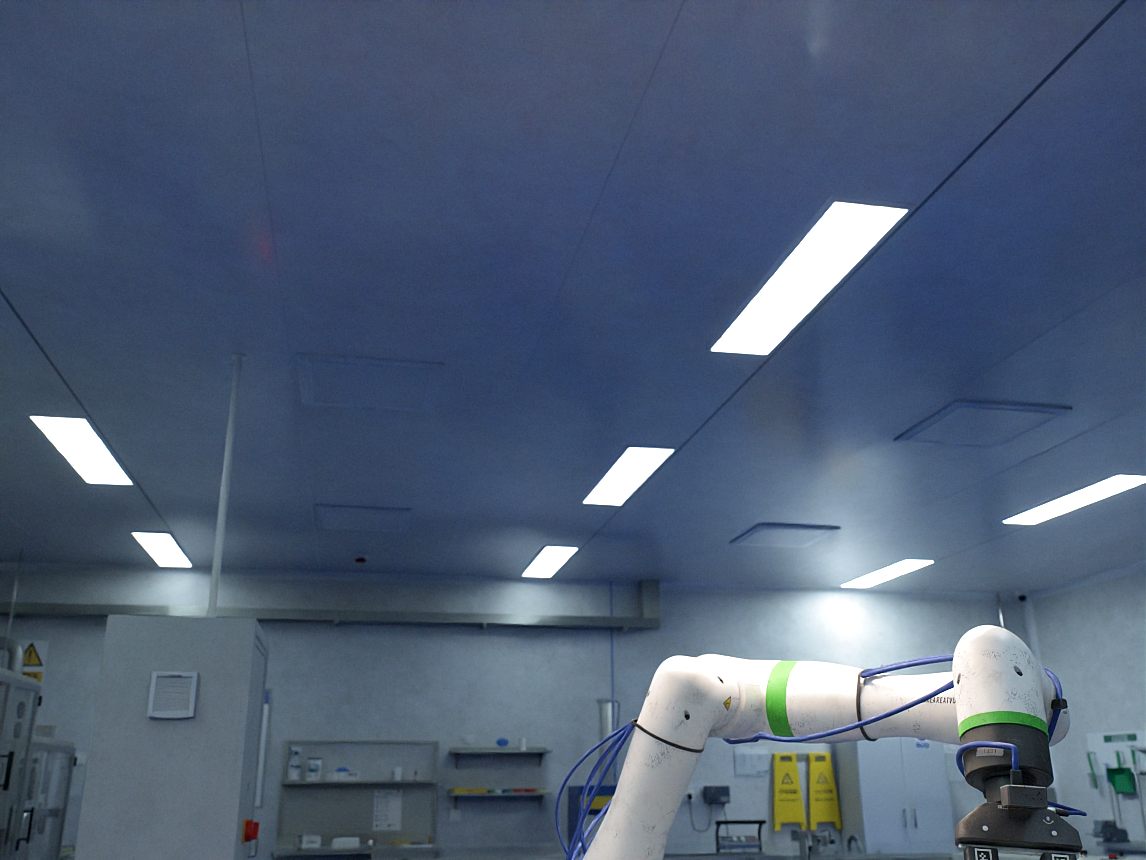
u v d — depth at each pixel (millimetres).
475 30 2418
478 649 8726
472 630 8766
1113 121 2771
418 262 3497
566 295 3743
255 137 2814
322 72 2558
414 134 2805
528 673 8748
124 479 5933
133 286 3652
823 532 7294
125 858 3429
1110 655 8802
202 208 3159
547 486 6171
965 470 5910
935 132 2813
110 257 3449
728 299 3783
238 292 3702
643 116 2736
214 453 5509
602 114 2727
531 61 2524
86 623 8170
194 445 5376
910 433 5225
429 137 2819
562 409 4893
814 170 2985
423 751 8381
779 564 8463
